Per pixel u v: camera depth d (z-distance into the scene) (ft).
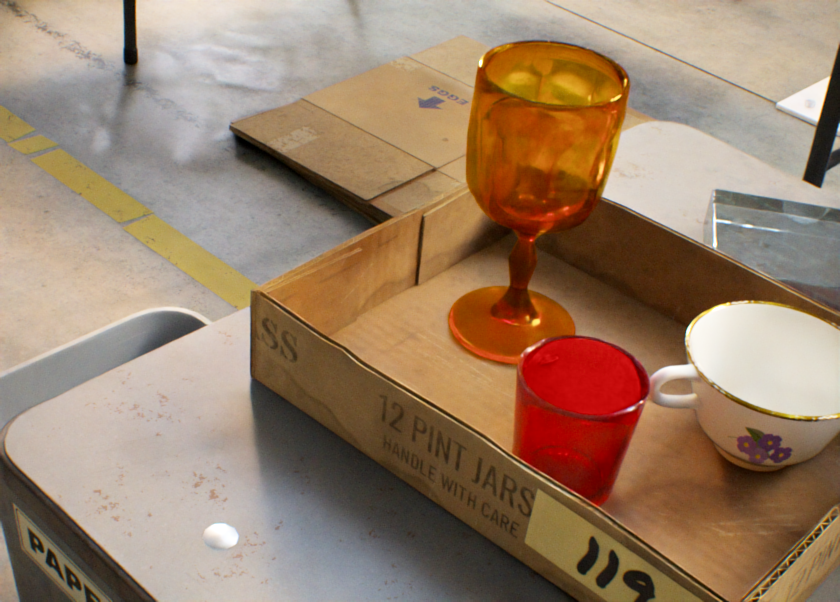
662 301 2.614
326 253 2.382
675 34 9.853
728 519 2.169
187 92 8.463
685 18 10.113
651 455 2.281
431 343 2.486
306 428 2.283
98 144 7.841
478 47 9.116
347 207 7.506
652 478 2.234
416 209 2.541
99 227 7.130
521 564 2.068
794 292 2.409
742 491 2.226
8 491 4.078
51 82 8.418
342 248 2.390
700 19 10.121
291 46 9.137
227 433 2.255
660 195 3.029
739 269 2.461
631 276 2.642
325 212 7.443
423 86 8.569
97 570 2.043
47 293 6.614
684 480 2.236
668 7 10.260
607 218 2.628
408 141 7.959
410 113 8.252
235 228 7.234
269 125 7.975
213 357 2.418
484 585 2.026
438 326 2.531
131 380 2.346
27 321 6.419
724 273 2.488
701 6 10.331
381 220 7.322
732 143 8.526
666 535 2.127
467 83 8.655
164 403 2.304
